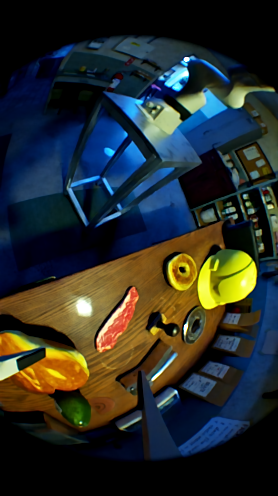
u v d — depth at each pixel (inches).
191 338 13.67
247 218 56.27
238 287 12.37
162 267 12.30
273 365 7.61
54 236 37.41
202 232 17.91
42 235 35.20
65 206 40.46
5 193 27.95
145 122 13.03
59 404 3.26
